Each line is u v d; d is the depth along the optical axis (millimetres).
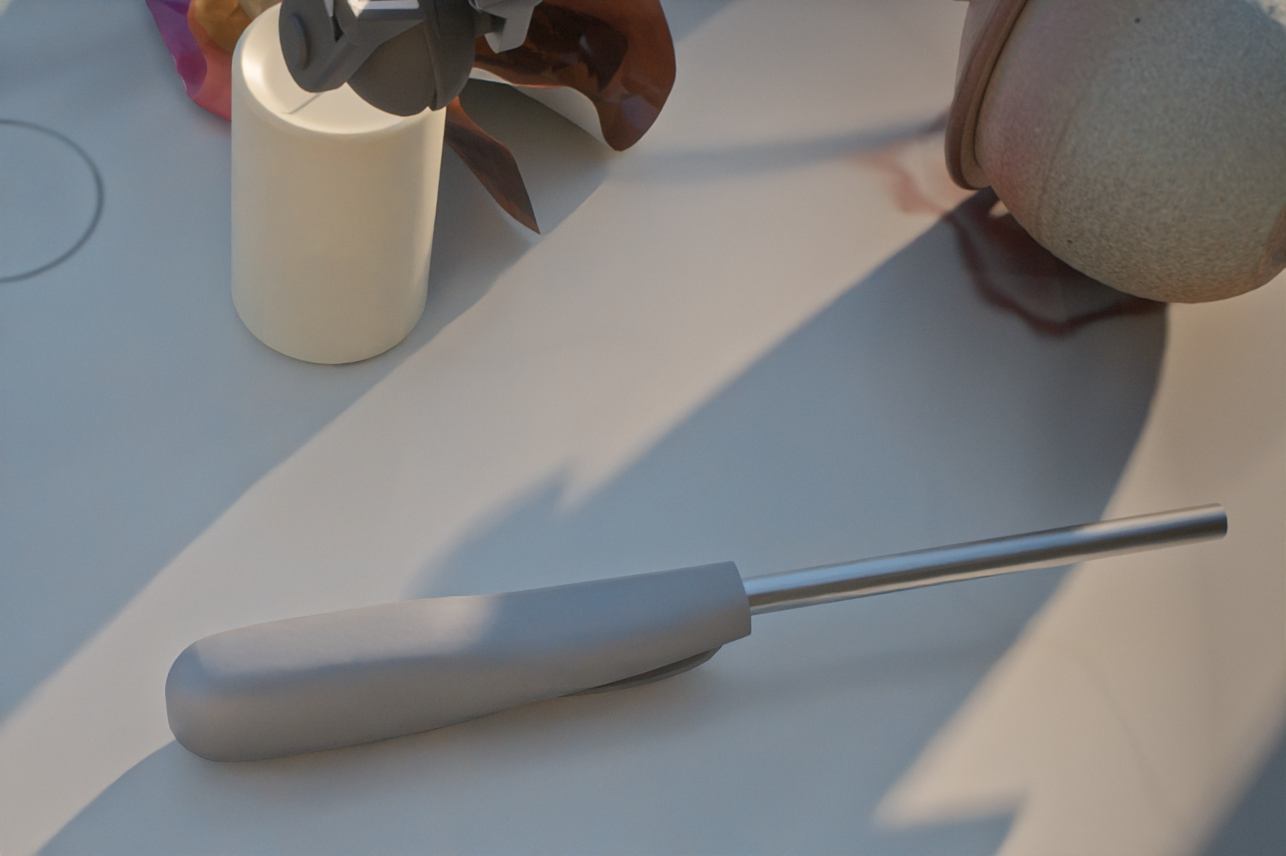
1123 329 657
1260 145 579
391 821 577
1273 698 599
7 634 600
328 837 574
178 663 566
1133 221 601
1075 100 593
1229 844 578
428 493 623
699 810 580
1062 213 615
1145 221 599
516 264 661
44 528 616
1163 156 586
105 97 689
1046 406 642
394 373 642
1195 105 578
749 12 713
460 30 515
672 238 668
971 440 636
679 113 691
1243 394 647
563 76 696
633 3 660
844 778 585
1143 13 581
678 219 671
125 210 668
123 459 627
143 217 667
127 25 704
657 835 576
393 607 570
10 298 652
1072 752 590
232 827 575
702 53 704
